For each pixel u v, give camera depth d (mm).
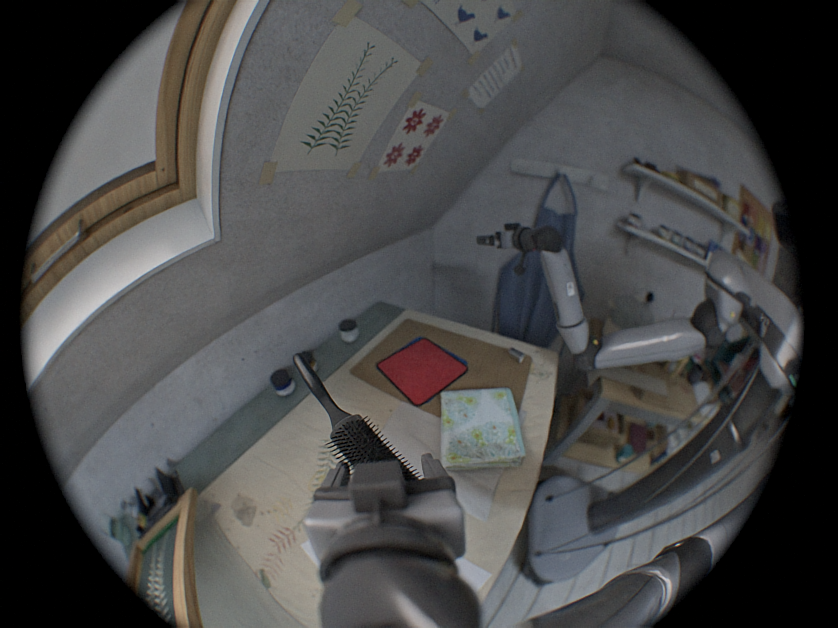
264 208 306
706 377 427
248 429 467
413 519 86
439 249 1372
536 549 492
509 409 468
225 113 118
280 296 603
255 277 434
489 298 1355
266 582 147
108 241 110
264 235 360
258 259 398
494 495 343
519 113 601
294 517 296
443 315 1616
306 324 730
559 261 435
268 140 202
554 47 232
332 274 777
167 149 136
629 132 452
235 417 492
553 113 628
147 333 215
